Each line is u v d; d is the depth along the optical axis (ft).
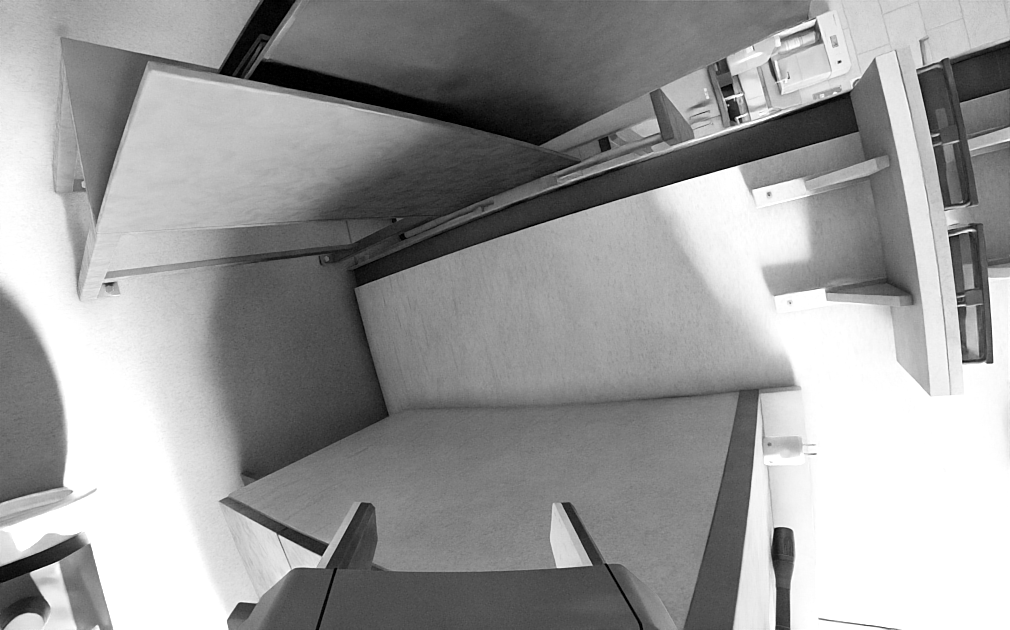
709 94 7.674
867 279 1.525
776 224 1.709
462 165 1.699
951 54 6.644
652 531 1.102
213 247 2.573
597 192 2.223
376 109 1.021
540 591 0.312
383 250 3.375
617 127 2.634
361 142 1.179
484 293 2.707
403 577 0.320
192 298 2.423
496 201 2.580
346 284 3.465
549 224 2.353
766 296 1.795
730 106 9.192
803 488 1.772
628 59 1.310
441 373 3.080
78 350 1.882
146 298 2.197
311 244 3.228
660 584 0.892
